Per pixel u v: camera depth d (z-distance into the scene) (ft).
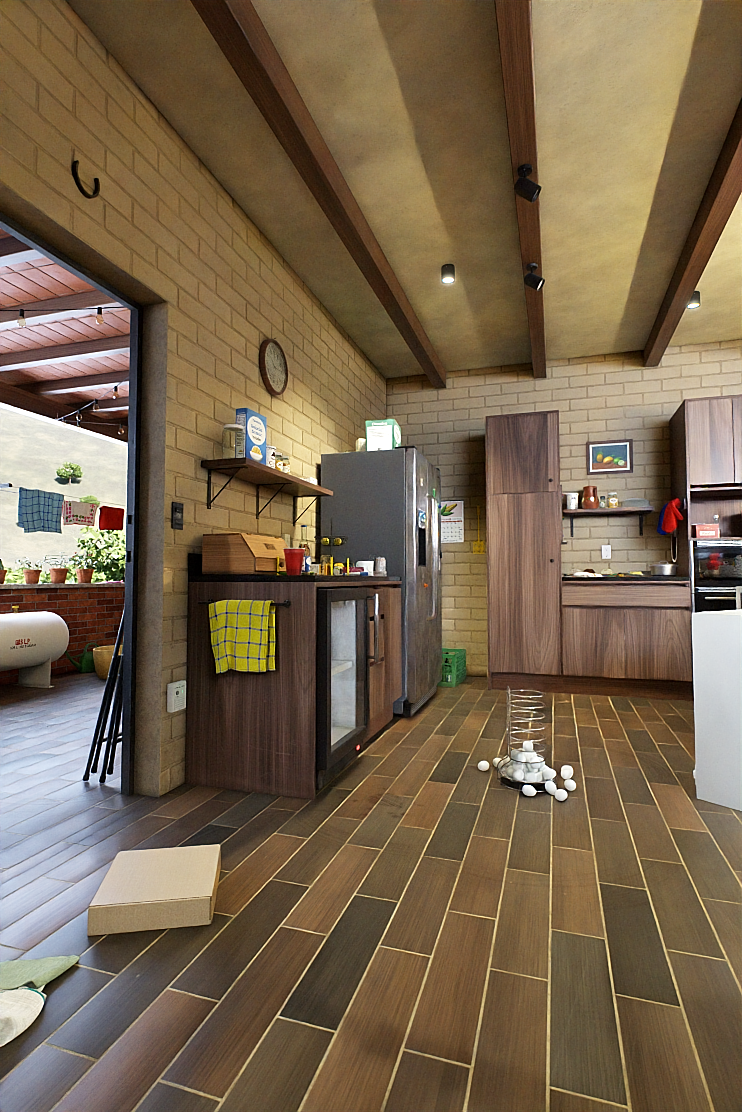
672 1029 3.845
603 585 14.946
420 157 9.067
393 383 18.971
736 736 7.536
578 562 16.954
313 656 7.923
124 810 7.481
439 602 14.952
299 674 7.975
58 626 16.121
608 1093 3.368
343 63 7.414
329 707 8.019
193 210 8.917
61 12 6.547
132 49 7.219
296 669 7.992
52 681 16.888
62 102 6.531
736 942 4.766
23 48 6.051
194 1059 3.605
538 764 8.308
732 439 14.045
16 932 4.899
